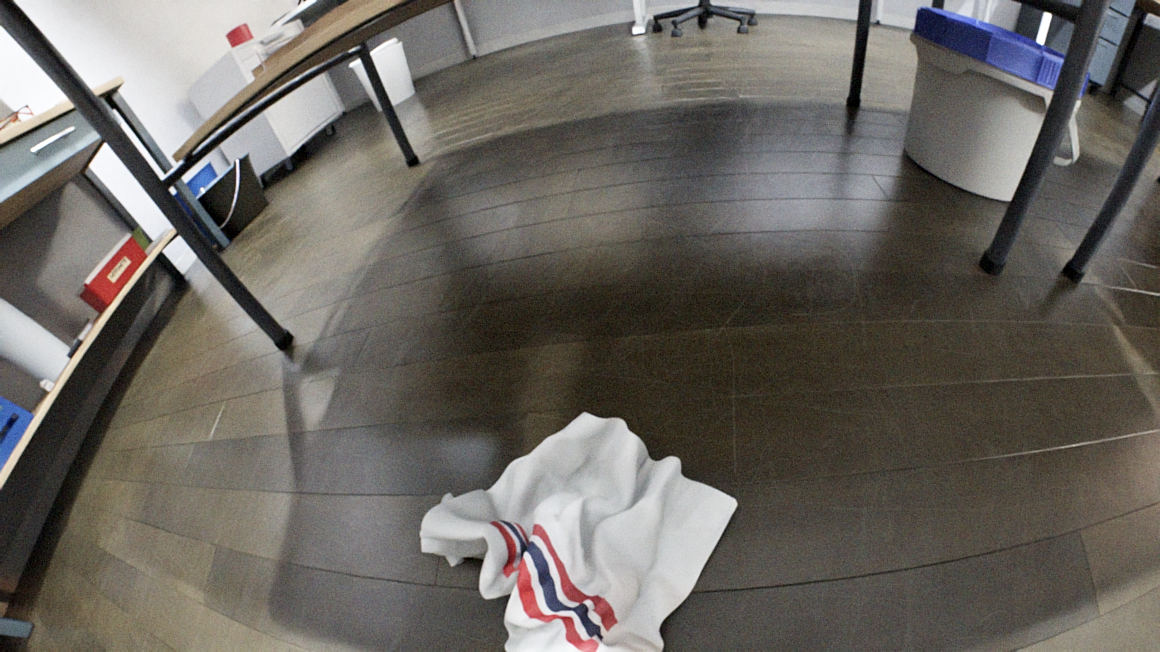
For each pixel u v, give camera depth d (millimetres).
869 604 270
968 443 327
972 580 267
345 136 1298
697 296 441
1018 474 305
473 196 637
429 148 854
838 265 454
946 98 457
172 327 698
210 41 700
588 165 642
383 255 579
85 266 485
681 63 1009
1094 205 553
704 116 729
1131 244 487
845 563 288
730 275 455
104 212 514
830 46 1140
